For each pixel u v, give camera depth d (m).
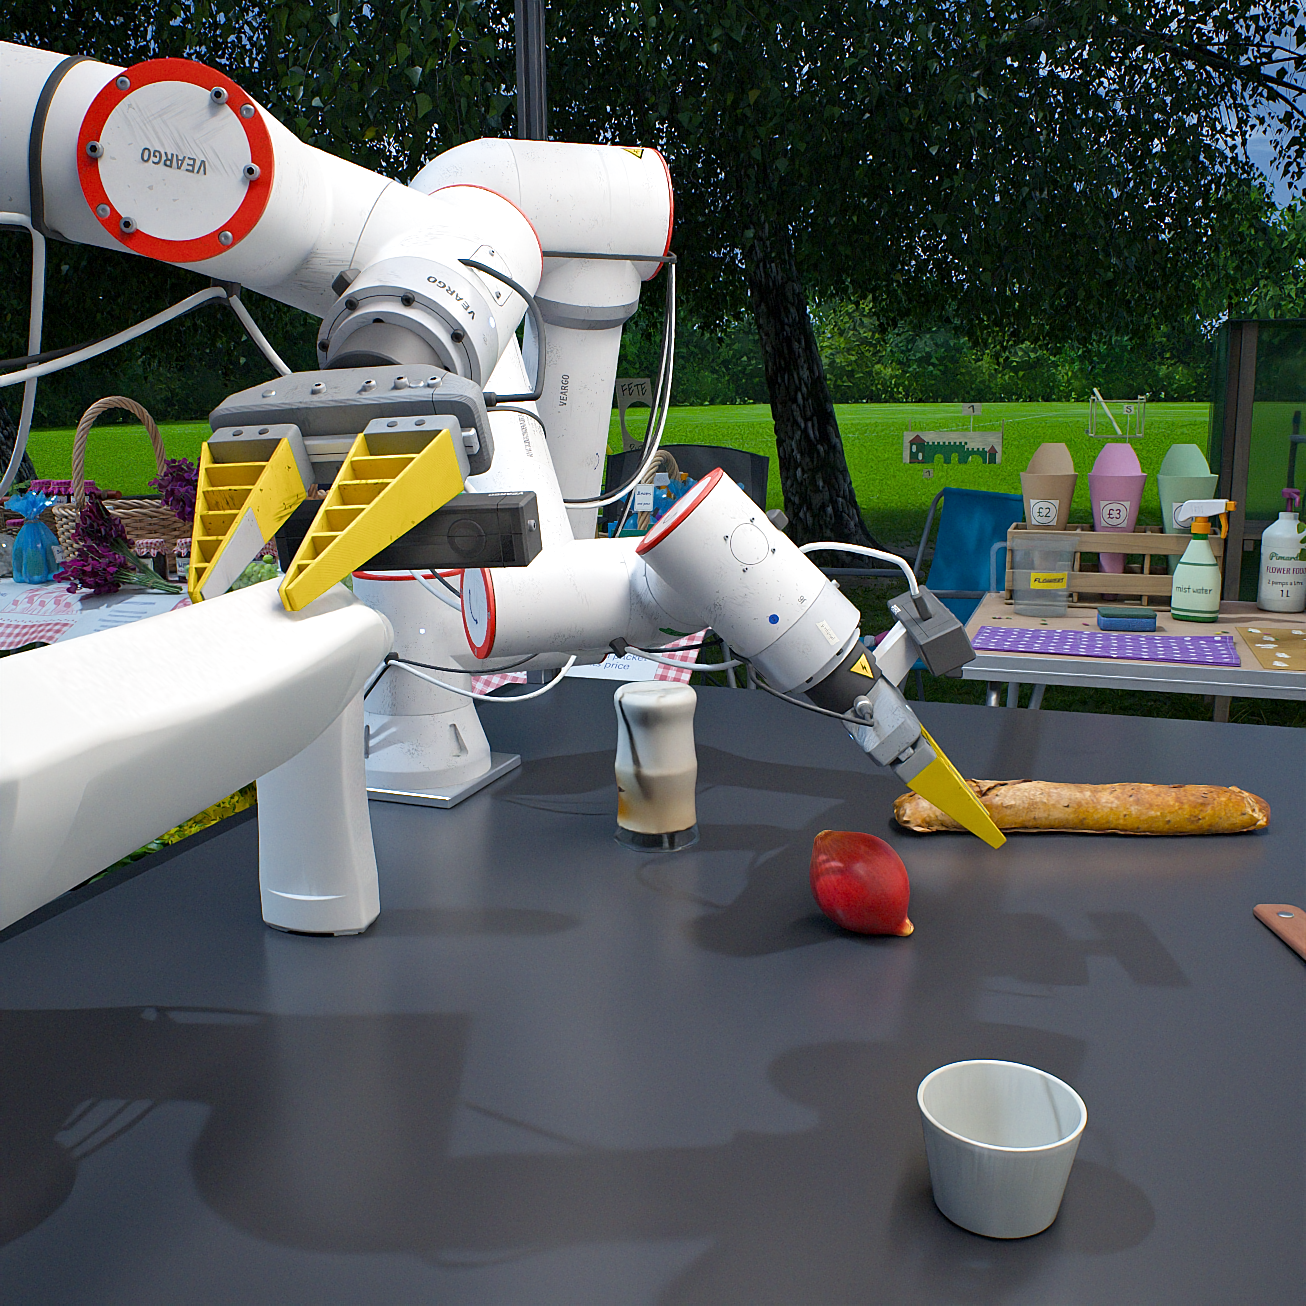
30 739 0.294
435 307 0.555
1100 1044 0.756
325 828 0.911
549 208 1.037
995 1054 0.748
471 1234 0.592
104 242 0.528
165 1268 0.568
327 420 0.515
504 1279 0.561
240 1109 0.700
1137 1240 0.577
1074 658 1.977
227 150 0.491
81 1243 0.585
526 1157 0.654
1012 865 1.048
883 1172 0.635
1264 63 7.048
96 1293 0.551
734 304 8.735
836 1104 0.699
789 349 8.176
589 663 1.339
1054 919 0.939
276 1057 0.757
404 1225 0.599
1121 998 0.813
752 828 1.150
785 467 8.292
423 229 0.605
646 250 1.090
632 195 1.063
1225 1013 0.789
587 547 0.879
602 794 1.254
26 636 2.697
